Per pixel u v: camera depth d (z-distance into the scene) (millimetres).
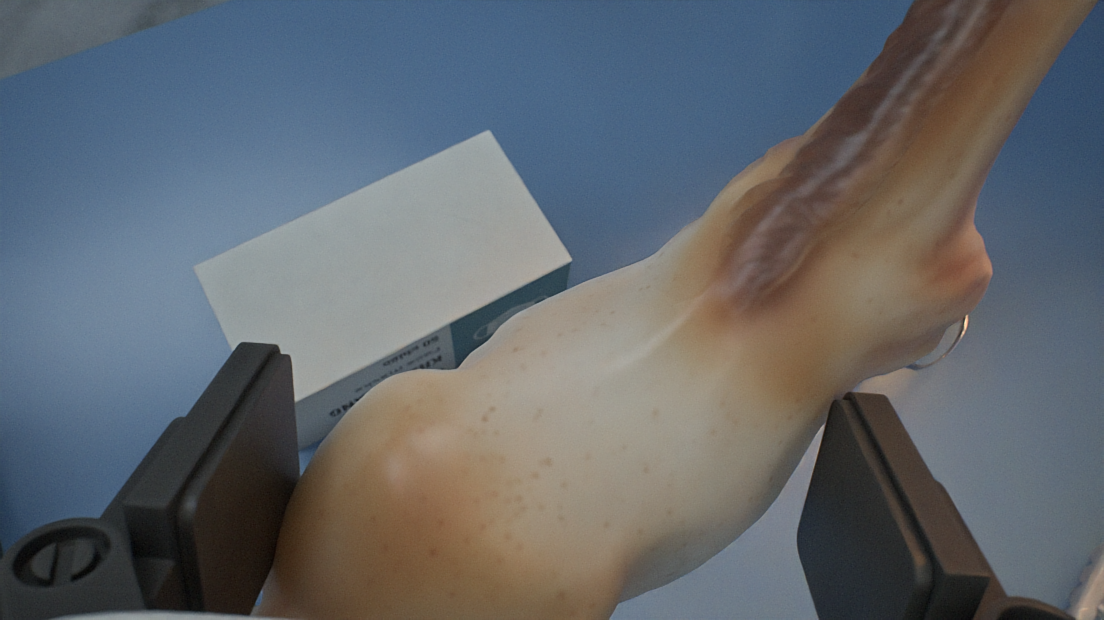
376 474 119
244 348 127
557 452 117
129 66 628
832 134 114
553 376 124
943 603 96
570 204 603
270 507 127
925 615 98
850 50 663
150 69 628
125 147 604
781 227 117
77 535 96
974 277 137
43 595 86
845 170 112
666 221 601
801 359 122
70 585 88
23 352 547
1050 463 550
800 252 116
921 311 127
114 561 91
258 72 631
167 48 636
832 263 117
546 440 118
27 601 85
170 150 605
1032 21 105
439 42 648
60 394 538
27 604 85
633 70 647
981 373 570
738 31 664
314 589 122
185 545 99
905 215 116
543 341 130
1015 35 106
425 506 115
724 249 123
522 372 125
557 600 113
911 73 107
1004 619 95
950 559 96
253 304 475
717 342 121
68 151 601
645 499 119
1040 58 108
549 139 621
